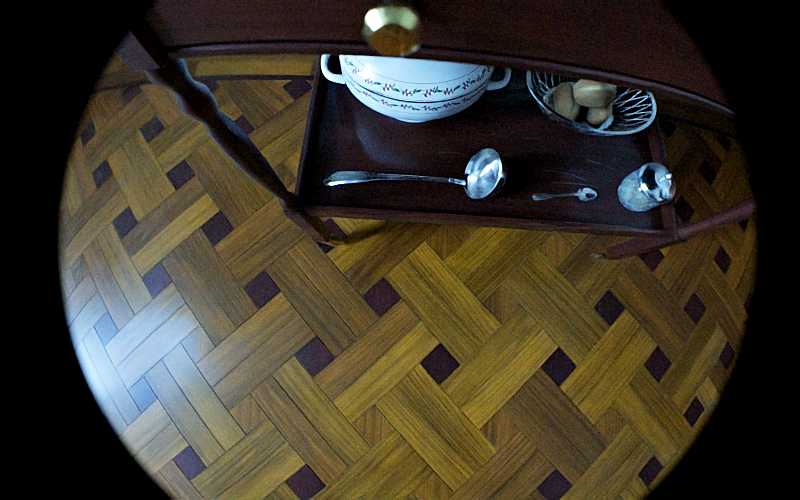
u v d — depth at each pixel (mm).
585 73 195
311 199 583
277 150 897
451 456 726
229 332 774
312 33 179
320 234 676
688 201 916
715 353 803
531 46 179
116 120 908
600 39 166
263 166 377
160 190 856
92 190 848
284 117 924
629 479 715
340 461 714
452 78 479
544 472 722
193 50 188
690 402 767
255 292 801
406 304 809
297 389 750
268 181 408
